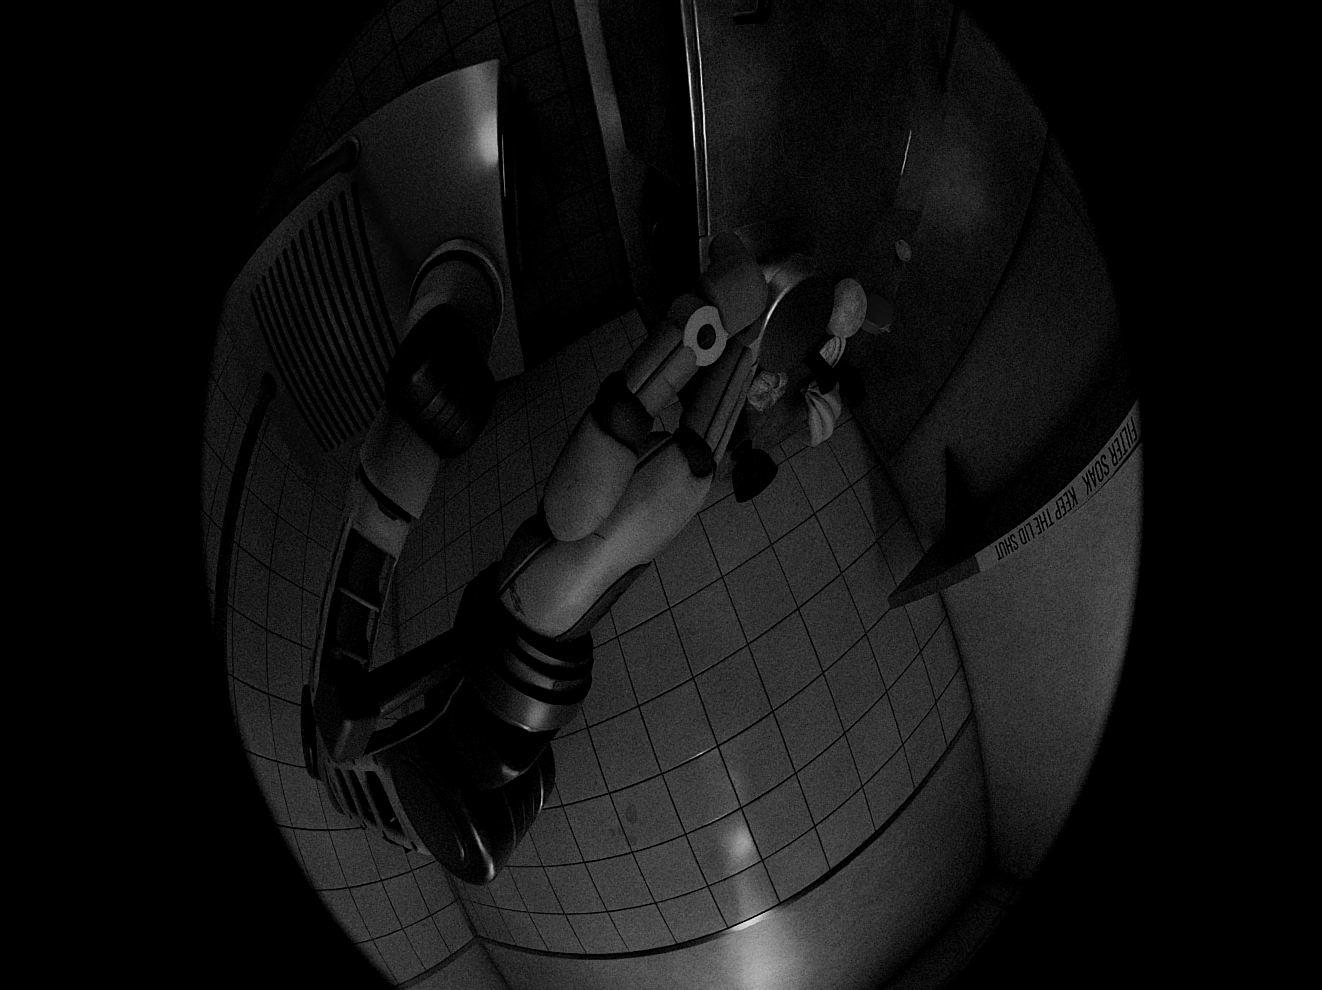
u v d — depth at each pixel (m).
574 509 0.080
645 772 0.587
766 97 0.166
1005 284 0.213
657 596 0.739
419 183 0.218
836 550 0.714
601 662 0.695
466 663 0.079
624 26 0.195
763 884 0.431
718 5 0.091
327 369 0.262
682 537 0.785
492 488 0.924
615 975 0.316
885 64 0.112
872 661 0.596
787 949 0.313
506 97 0.273
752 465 0.627
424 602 0.804
